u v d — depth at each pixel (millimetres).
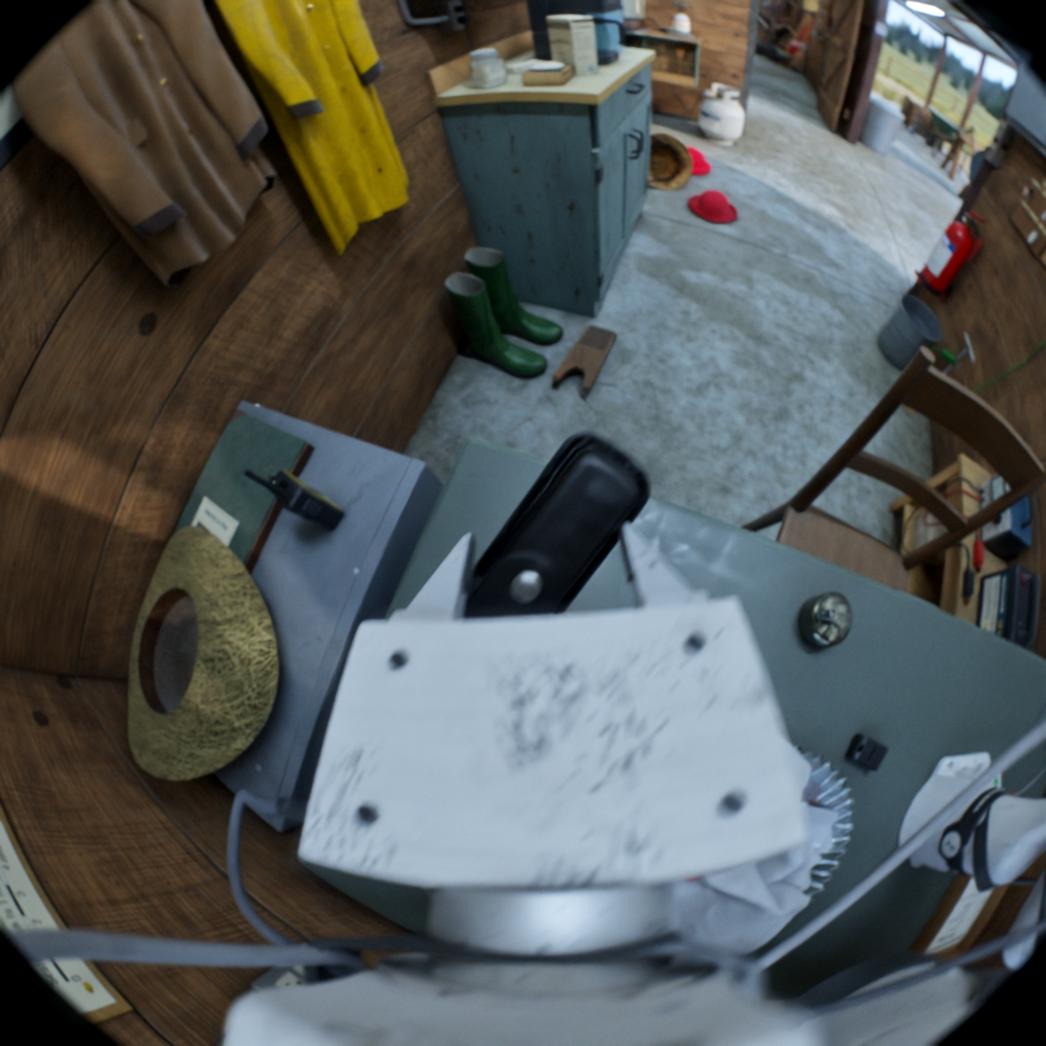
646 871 69
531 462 524
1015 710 286
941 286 970
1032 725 258
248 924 239
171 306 476
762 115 2126
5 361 204
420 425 1442
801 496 706
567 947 51
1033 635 402
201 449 659
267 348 731
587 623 130
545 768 94
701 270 1521
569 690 112
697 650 115
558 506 186
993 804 167
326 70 378
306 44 302
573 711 106
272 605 545
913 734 341
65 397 338
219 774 471
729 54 1340
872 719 365
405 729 106
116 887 144
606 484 185
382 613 598
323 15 275
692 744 93
